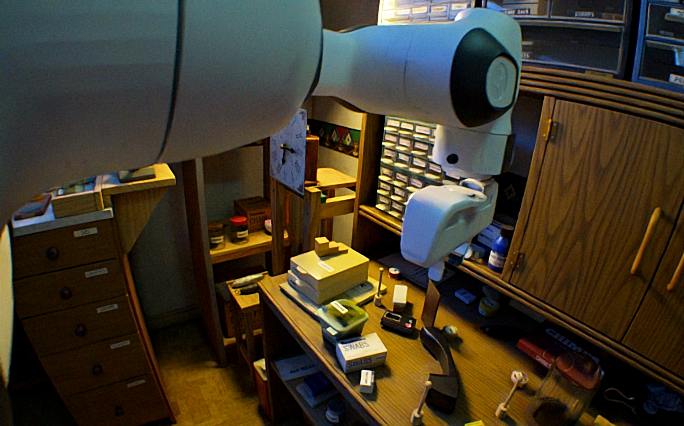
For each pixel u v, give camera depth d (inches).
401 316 31.56
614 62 21.90
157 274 58.77
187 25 3.19
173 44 3.18
